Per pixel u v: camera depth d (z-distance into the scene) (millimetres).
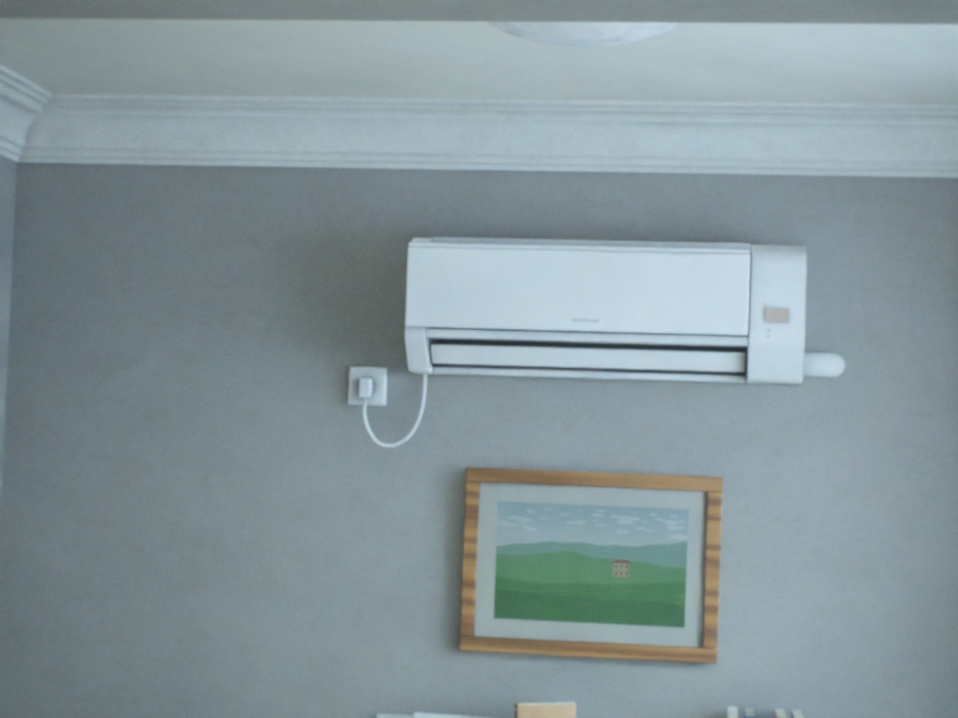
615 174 4149
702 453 4095
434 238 4038
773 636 4056
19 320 4295
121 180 4283
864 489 4049
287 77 3900
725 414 4093
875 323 4065
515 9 1973
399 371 4184
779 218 4101
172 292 4255
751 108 4011
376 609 4162
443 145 4167
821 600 4048
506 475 4103
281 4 1987
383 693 4150
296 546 4191
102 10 2043
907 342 4055
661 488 4062
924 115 3972
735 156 4091
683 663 4076
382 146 4184
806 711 4039
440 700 4135
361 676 4158
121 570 4236
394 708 4146
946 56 3488
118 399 4257
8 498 4276
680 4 1927
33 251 4299
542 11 1978
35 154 4292
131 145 4254
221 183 4255
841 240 4083
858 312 4070
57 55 3758
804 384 4076
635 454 4112
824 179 4094
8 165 4265
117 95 4164
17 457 4278
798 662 4047
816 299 4083
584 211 4153
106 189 4286
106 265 4277
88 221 4287
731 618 4069
